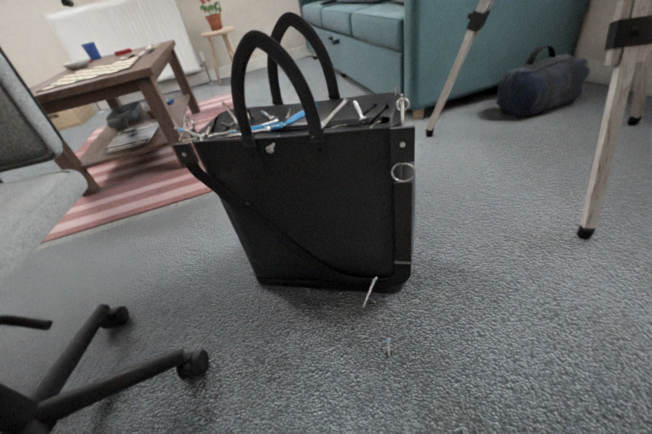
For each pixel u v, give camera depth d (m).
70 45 2.331
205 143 0.553
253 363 0.651
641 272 0.656
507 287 0.684
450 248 0.800
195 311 0.787
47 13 2.197
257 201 0.609
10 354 0.784
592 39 1.365
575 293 0.646
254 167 0.561
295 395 0.586
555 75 1.166
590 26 1.357
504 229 0.817
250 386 0.615
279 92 0.626
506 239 0.790
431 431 0.506
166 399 0.624
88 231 1.180
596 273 0.672
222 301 0.796
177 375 0.660
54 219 0.407
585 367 0.538
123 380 0.571
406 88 1.346
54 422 0.552
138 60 1.400
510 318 0.629
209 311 0.779
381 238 0.605
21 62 2.406
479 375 0.557
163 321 0.780
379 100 0.578
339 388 0.582
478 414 0.512
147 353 0.715
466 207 0.910
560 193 0.886
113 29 2.350
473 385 0.547
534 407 0.506
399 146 0.466
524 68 1.204
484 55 1.305
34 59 2.417
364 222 0.585
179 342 0.723
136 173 1.510
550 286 0.668
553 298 0.646
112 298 0.876
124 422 0.604
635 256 0.688
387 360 0.607
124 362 0.708
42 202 0.403
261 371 0.634
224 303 0.790
